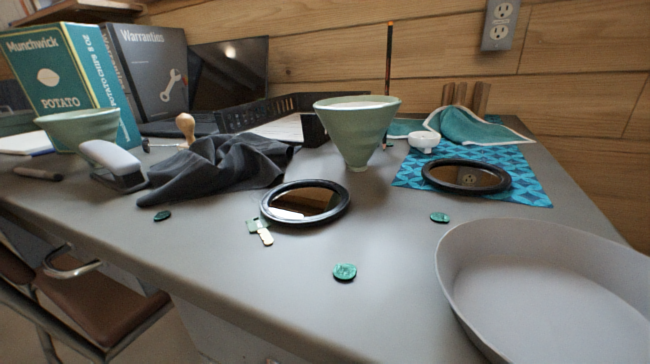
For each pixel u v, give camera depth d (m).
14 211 0.357
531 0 0.525
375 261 0.199
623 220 0.614
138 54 0.803
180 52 0.924
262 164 0.346
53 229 0.299
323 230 0.240
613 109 0.540
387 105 0.288
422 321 0.151
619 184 0.589
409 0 0.615
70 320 1.037
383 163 0.384
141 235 0.252
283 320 0.158
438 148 0.425
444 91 0.584
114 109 0.436
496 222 0.189
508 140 0.433
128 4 0.941
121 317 0.515
